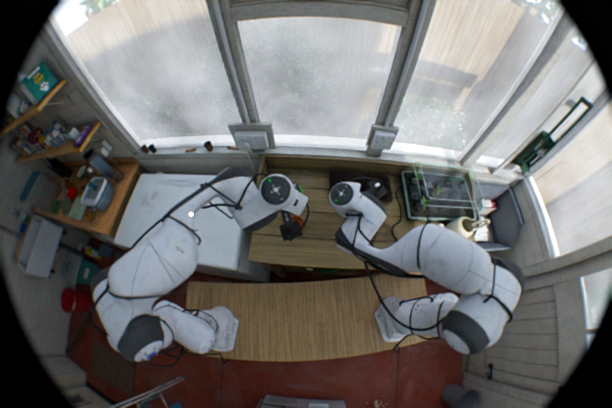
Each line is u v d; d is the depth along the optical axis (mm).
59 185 1018
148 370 1117
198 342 482
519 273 262
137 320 253
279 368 1239
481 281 262
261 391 1140
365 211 553
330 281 932
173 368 1165
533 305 740
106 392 898
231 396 1101
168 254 309
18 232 753
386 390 1122
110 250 1599
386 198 931
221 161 1064
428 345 1273
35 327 715
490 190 1046
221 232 894
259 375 1205
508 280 261
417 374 1162
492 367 880
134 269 260
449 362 1175
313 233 882
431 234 359
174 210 368
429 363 1196
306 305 879
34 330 691
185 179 1038
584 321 362
